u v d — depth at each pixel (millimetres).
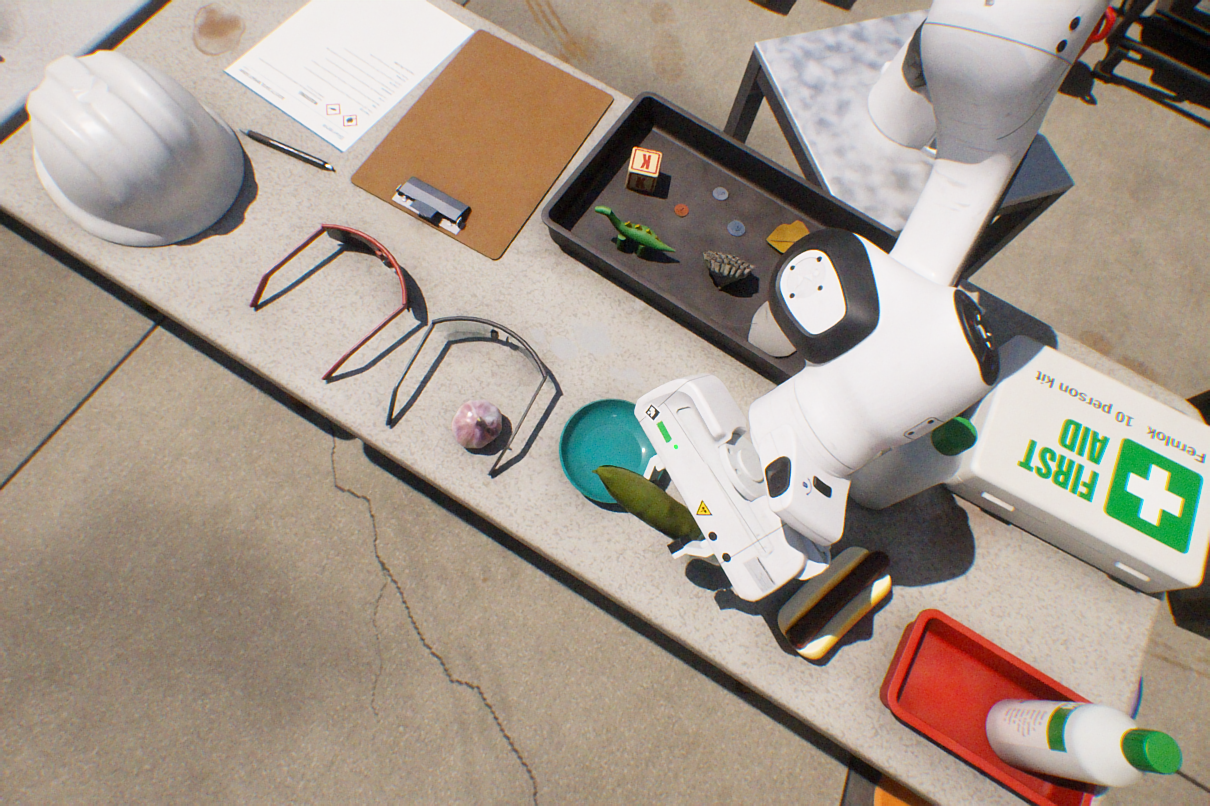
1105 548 832
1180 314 1914
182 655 1433
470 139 1024
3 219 1729
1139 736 627
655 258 980
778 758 1458
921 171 1136
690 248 990
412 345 911
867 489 843
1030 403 870
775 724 1480
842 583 814
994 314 998
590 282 963
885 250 994
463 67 1067
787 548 610
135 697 1401
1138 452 859
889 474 788
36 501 1512
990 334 536
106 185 851
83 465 1545
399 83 1051
